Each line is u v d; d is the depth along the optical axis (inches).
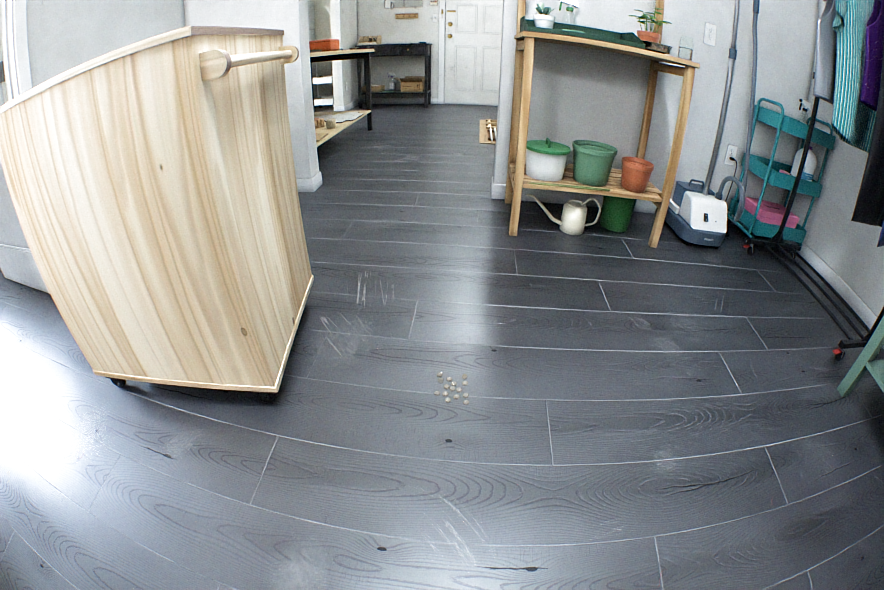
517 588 20.92
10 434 23.27
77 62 37.66
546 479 28.80
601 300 50.16
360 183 86.75
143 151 20.01
